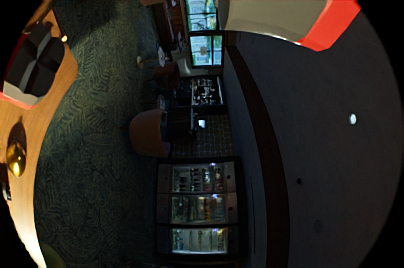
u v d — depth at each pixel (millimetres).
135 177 2178
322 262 429
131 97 2159
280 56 1665
